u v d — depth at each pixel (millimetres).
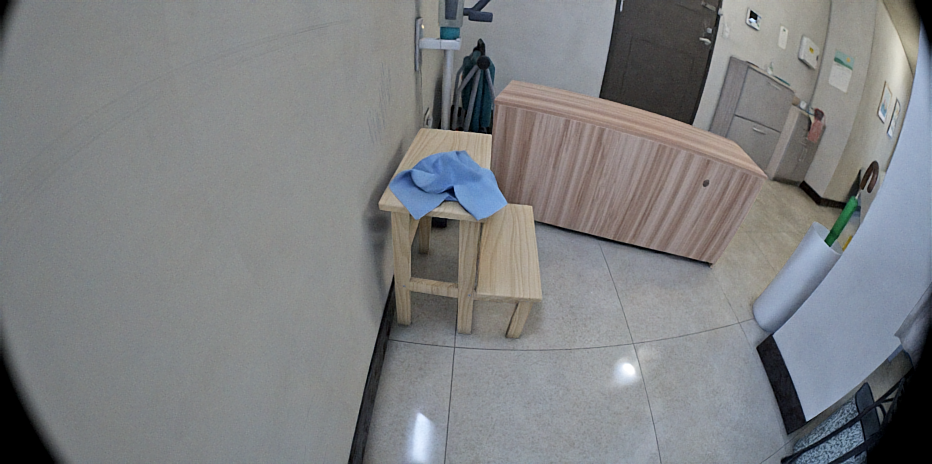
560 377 726
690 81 1898
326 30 344
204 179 177
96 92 69
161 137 129
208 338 168
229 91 193
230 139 205
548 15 1792
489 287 710
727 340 739
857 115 994
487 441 573
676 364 709
